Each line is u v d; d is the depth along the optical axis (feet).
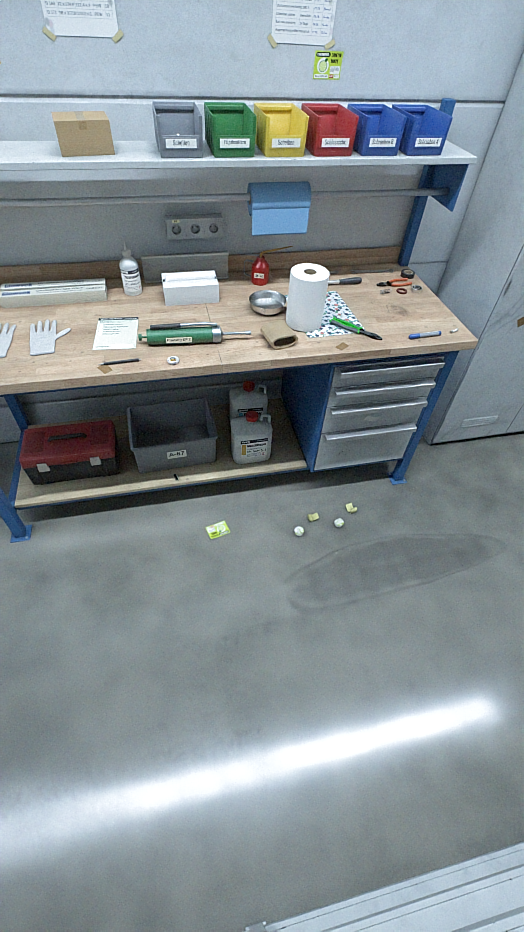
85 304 5.769
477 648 5.995
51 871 4.356
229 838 4.580
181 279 5.788
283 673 5.672
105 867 4.393
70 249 5.932
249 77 5.020
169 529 7.022
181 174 5.573
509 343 6.919
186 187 5.690
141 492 6.953
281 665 5.735
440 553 6.954
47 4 4.287
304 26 4.800
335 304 6.047
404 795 4.887
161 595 6.290
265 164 4.814
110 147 4.589
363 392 5.917
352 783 4.938
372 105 5.227
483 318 6.650
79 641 5.820
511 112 5.668
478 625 6.209
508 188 5.875
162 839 4.551
